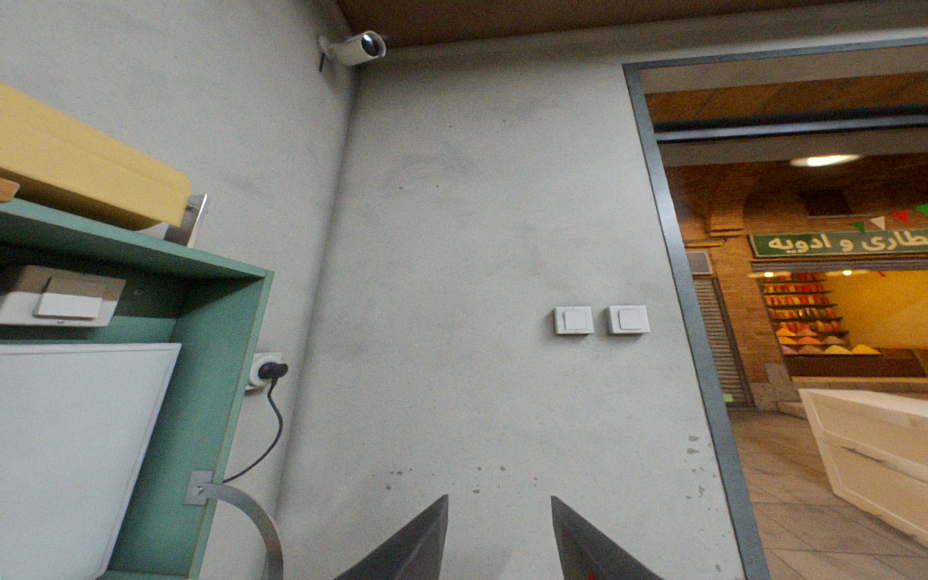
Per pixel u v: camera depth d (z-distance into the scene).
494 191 0.835
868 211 4.428
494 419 0.638
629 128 0.863
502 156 0.873
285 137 0.696
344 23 0.979
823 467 2.100
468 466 0.613
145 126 0.426
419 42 1.068
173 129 0.462
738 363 3.933
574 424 0.620
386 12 0.970
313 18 0.818
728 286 4.257
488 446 0.621
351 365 0.707
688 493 0.562
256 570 0.573
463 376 0.674
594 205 0.789
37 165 0.231
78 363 0.315
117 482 0.342
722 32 0.955
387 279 0.774
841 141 1.305
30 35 0.326
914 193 4.453
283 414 0.655
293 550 0.593
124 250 0.316
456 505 0.592
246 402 0.567
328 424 0.667
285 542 0.599
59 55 0.346
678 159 1.430
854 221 4.398
